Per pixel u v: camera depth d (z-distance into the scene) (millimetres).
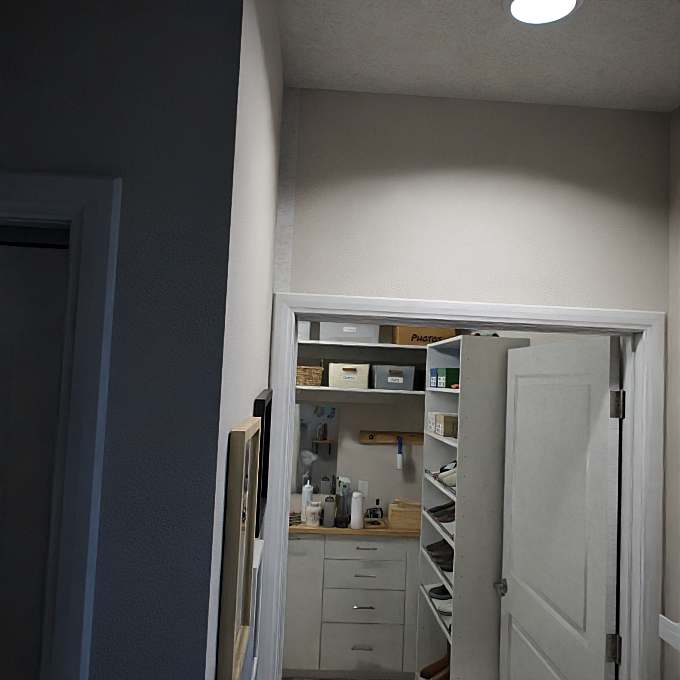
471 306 1937
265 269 1563
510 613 2937
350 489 4489
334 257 1942
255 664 1542
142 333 840
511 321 1946
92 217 832
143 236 849
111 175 852
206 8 874
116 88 860
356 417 4524
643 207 2001
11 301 864
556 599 2433
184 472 831
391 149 1973
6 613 837
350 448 4508
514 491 2990
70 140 852
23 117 851
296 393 4495
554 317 1949
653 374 1953
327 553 4003
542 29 1590
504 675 2977
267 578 1854
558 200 1989
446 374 3591
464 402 3170
